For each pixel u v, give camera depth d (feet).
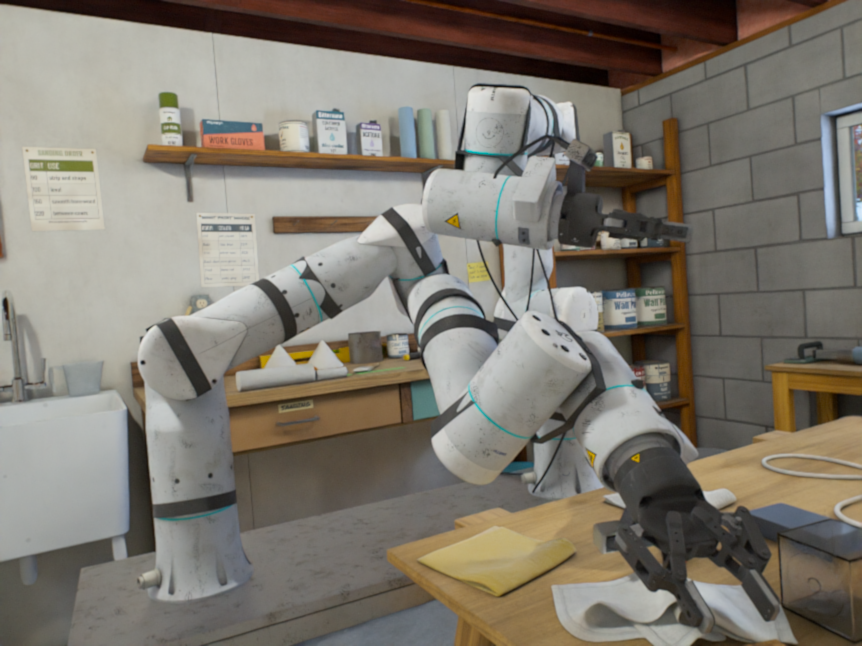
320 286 3.158
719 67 9.505
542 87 10.347
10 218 6.754
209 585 3.096
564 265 10.548
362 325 8.746
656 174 10.067
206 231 7.735
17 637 6.755
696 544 1.894
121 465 5.528
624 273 11.231
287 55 8.254
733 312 9.632
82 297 7.080
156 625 2.844
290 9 7.477
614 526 2.283
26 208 6.826
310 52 8.408
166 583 3.096
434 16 8.445
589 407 2.305
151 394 3.190
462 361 2.668
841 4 7.968
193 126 7.674
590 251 9.237
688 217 10.198
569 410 2.411
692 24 8.997
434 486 9.289
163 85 7.512
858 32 7.823
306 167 8.297
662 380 10.217
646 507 2.011
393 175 8.999
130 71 7.338
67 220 7.010
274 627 2.888
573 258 10.087
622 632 1.991
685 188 10.202
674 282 10.347
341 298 3.228
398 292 3.485
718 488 3.296
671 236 2.648
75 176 7.052
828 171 8.368
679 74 10.132
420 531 3.758
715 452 9.951
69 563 6.997
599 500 3.246
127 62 7.323
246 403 6.029
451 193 2.939
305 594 3.043
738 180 9.383
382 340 8.811
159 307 7.471
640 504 2.025
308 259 3.237
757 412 9.421
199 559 3.104
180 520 3.090
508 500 4.201
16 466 5.128
